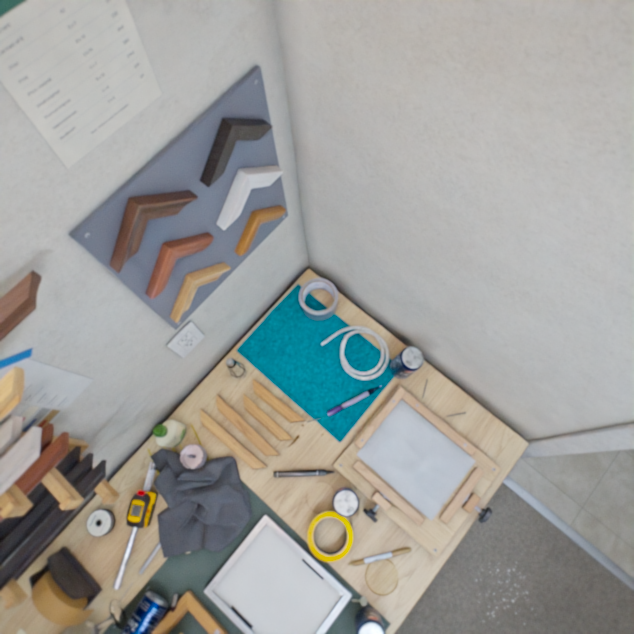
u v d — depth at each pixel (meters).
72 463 0.904
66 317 0.706
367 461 1.200
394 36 0.533
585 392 0.854
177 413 1.266
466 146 0.588
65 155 0.527
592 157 0.477
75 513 1.224
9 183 0.497
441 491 1.174
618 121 0.430
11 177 0.495
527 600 1.903
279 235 1.118
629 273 0.562
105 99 0.522
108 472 1.222
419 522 1.139
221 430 1.230
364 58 0.593
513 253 0.688
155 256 0.765
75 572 1.127
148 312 0.878
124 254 0.668
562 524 1.979
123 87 0.530
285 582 1.129
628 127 0.428
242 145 0.758
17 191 0.511
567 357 0.805
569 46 0.409
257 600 1.119
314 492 1.198
